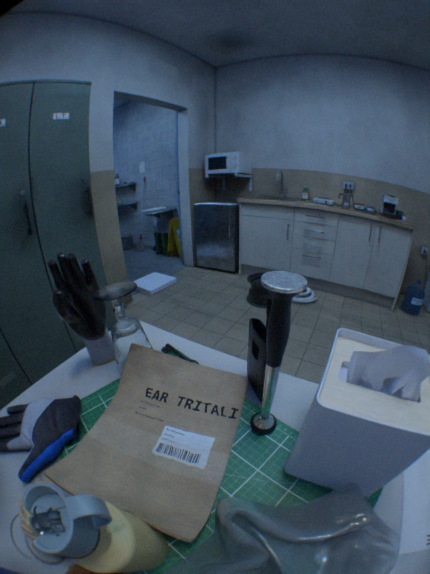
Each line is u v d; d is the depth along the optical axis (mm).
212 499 207
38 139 593
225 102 2238
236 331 1773
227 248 2632
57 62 594
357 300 2207
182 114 2032
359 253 1962
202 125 2285
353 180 2095
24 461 184
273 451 270
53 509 69
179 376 370
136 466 238
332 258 2125
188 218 2703
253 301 2121
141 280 2544
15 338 783
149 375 363
